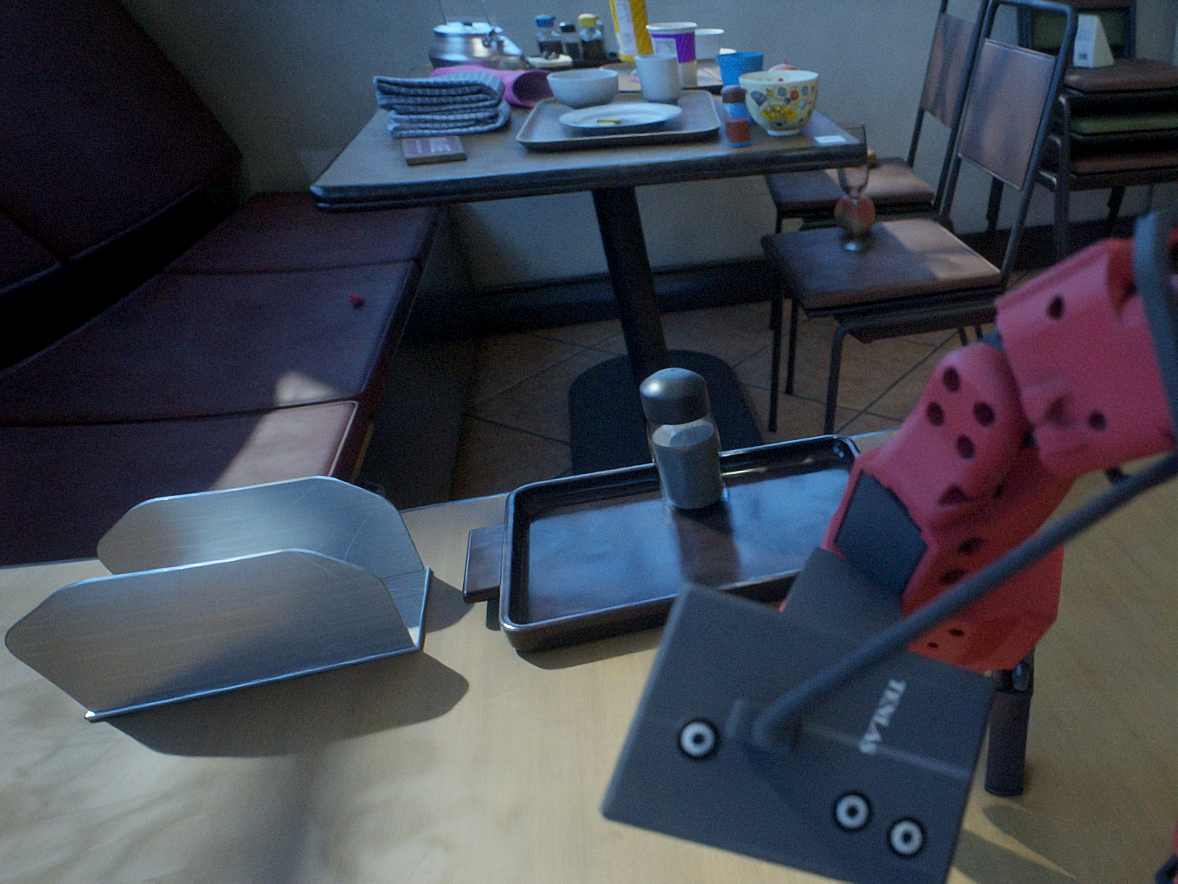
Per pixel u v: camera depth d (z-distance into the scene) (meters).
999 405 0.166
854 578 0.207
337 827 0.323
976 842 0.318
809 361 2.386
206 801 0.333
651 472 0.503
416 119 1.321
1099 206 2.963
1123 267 0.139
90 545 0.933
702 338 2.512
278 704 0.373
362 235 1.874
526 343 2.486
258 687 0.382
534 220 2.411
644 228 2.521
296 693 0.379
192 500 0.387
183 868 0.311
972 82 1.707
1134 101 2.248
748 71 1.331
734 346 2.467
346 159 1.209
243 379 1.290
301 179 2.184
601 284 2.554
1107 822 0.325
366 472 1.234
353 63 2.092
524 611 0.415
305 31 2.045
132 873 0.311
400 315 1.548
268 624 0.368
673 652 0.160
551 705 0.374
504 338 2.516
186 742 0.357
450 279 2.125
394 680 0.385
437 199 1.130
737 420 2.057
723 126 1.384
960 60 1.942
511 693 0.379
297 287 1.625
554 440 2.032
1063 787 0.338
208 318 1.485
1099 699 0.376
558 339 2.510
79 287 1.553
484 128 1.358
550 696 0.378
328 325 1.456
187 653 0.364
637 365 1.683
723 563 0.447
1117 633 0.410
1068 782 0.340
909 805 0.164
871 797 0.163
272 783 0.339
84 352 1.332
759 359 2.396
